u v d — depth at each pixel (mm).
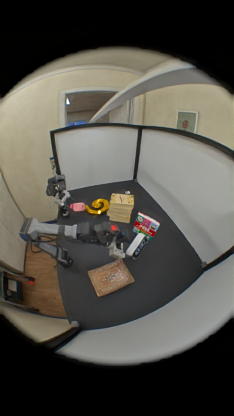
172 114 593
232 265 186
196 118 394
